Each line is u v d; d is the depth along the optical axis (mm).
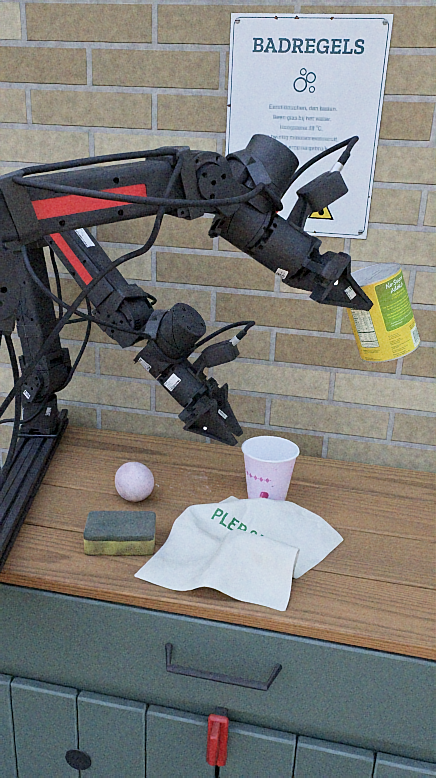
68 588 841
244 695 840
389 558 914
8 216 586
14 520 910
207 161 673
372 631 776
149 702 905
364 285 773
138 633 842
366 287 773
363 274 815
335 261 714
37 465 1060
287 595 816
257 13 993
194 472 1124
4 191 574
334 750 843
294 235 747
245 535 861
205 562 860
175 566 870
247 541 857
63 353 1133
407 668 774
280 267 758
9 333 618
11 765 977
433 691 778
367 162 1031
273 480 1003
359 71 991
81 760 940
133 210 649
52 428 1166
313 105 1020
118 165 661
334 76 1000
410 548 939
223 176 683
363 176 1039
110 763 933
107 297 1005
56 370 1119
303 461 1180
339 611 807
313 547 915
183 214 679
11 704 939
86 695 907
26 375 681
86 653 872
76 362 1138
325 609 809
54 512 988
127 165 655
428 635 774
